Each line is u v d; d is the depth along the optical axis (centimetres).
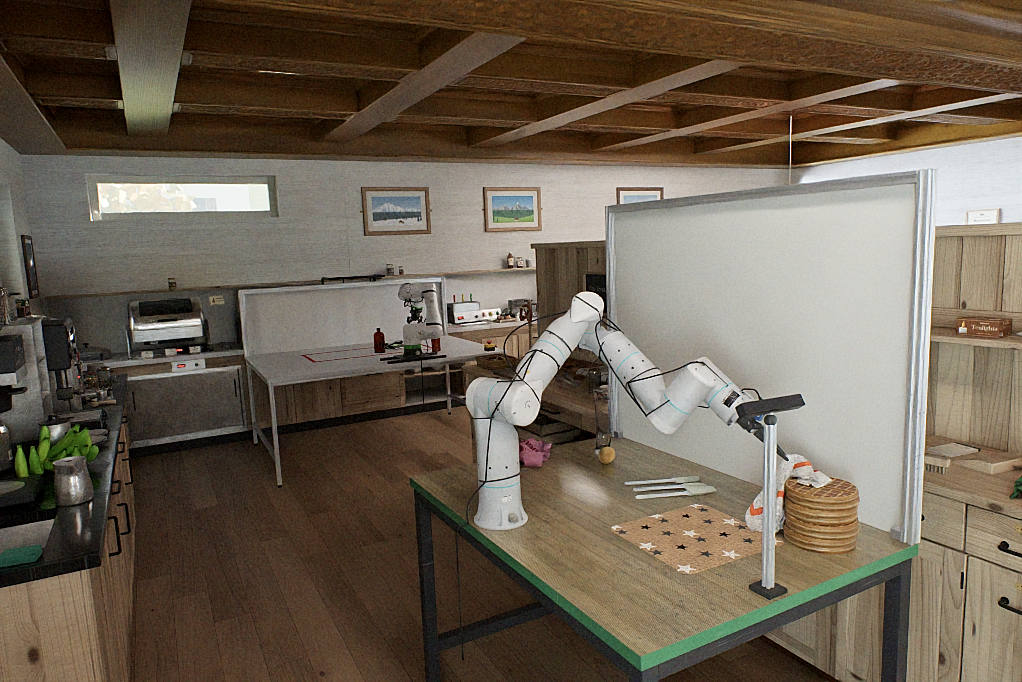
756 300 214.1
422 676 265.9
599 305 206.1
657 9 254.6
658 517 198.5
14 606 171.5
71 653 178.5
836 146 885.2
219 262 646.1
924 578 209.4
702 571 166.0
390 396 670.1
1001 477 205.2
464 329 694.8
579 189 823.0
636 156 821.3
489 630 260.7
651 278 256.5
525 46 428.2
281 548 387.0
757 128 709.0
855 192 181.5
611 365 206.1
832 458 196.0
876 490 185.0
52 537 190.0
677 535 185.9
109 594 227.8
